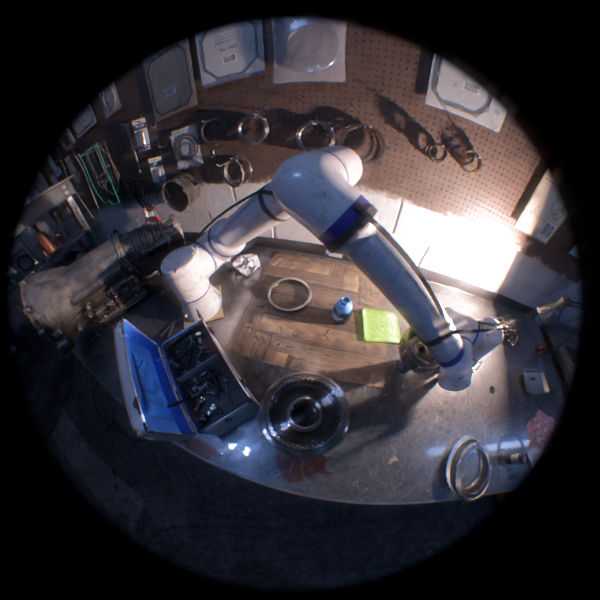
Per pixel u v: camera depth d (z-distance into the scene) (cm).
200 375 54.0
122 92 37.9
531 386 48.6
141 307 88.4
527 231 44.5
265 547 67.3
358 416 58.1
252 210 50.5
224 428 50.8
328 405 49.5
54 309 46.3
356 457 49.2
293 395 51.5
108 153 64.2
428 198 62.0
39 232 60.5
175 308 87.5
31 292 37.0
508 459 32.8
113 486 76.8
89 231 105.7
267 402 46.1
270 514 86.1
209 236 67.6
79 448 87.9
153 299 91.6
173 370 52.7
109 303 72.6
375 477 43.9
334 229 28.3
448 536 54.0
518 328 72.0
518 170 33.4
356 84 36.4
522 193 37.3
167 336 77.8
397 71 28.1
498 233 55.8
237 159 70.8
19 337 139.7
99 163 67.7
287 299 89.1
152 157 72.0
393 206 73.9
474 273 80.5
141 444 109.1
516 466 30.6
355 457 49.3
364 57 27.5
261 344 75.7
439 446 46.4
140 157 71.6
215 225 66.9
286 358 72.1
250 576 50.1
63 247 84.2
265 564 57.7
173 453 110.0
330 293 90.8
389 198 69.2
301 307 84.0
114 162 73.3
